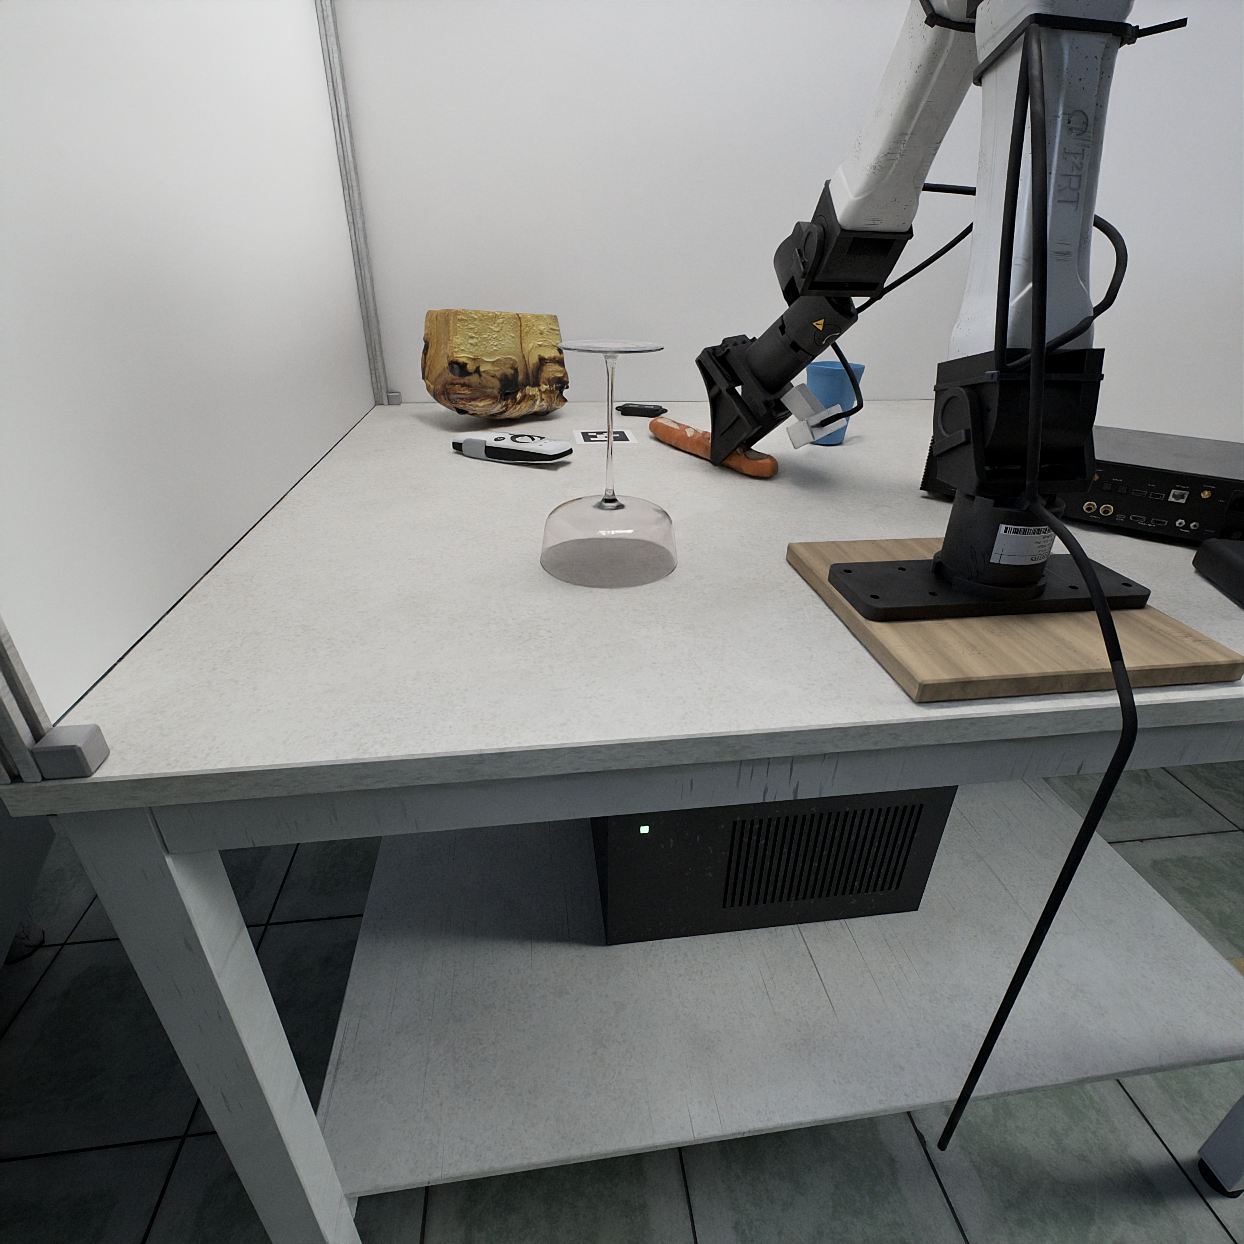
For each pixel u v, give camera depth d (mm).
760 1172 799
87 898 1122
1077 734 390
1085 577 357
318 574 501
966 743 381
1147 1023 732
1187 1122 855
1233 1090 890
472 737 333
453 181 978
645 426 983
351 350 952
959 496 431
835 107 1001
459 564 523
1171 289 841
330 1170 554
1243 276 757
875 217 554
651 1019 726
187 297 491
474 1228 748
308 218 785
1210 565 514
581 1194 777
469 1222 753
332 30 868
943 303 1154
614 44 930
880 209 548
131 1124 832
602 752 335
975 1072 470
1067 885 381
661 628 436
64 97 366
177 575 458
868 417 1074
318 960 1030
